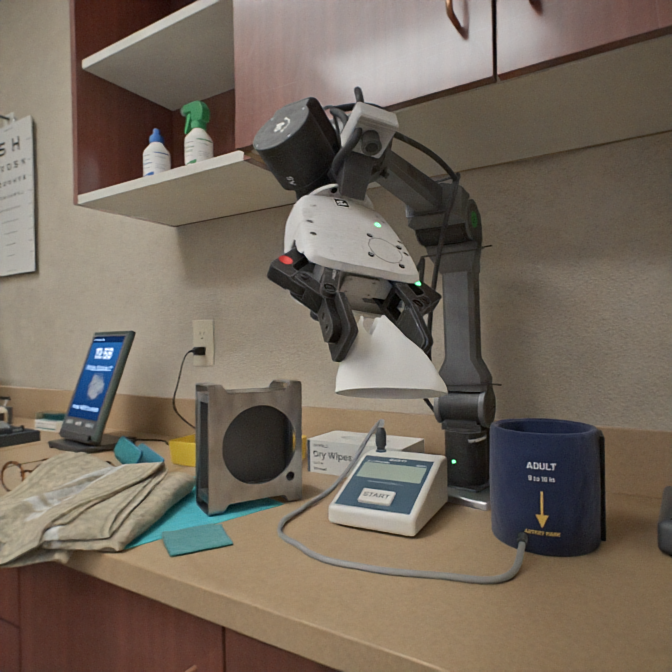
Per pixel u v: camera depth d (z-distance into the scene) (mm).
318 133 445
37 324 1678
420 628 428
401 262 410
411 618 444
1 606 759
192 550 588
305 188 465
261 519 695
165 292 1347
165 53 1041
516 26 571
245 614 477
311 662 462
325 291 356
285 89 742
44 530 595
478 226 750
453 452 791
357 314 415
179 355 1322
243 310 1204
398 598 478
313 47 715
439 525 661
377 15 662
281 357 1146
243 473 777
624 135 762
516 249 874
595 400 814
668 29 502
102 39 1137
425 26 628
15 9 1722
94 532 595
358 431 1021
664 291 763
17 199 1688
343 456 903
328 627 432
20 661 734
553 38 551
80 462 847
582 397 824
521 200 869
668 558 554
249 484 728
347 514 653
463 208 704
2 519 677
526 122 709
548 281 848
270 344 1162
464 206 707
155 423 1345
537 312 858
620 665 376
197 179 933
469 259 762
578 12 538
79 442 1181
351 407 1052
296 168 446
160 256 1355
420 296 407
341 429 1042
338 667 423
